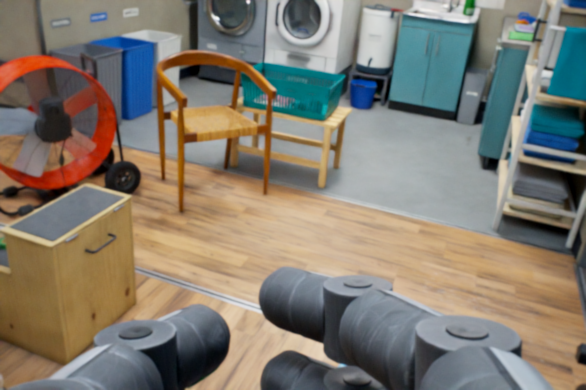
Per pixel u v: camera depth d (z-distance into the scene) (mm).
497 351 83
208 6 5089
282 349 2023
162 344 116
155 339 118
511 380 73
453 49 4630
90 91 2861
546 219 2946
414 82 4858
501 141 3756
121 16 4372
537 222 3173
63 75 3722
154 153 3631
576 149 3072
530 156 2890
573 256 2840
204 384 1836
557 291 2531
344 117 3339
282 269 136
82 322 1875
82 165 2881
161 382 114
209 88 5222
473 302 2396
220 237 2719
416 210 3184
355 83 5106
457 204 3306
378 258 2664
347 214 3063
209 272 2435
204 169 3466
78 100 2843
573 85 2557
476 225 3073
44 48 3690
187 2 5244
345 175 3569
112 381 101
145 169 3390
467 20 4921
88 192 1974
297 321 126
